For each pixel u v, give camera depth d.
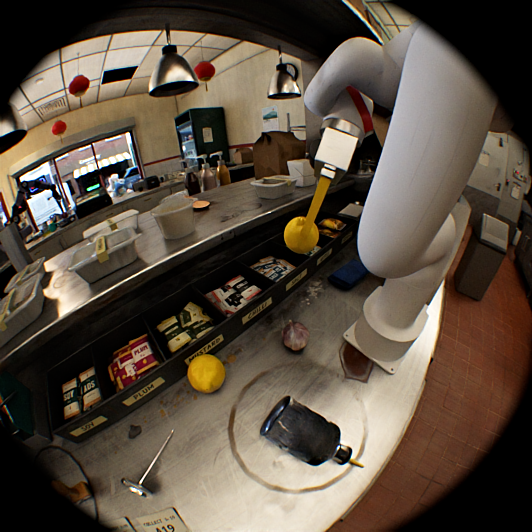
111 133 2.943
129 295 0.512
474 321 1.110
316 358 0.340
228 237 0.499
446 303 1.364
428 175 0.096
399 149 0.109
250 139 2.732
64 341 0.392
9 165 1.572
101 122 2.703
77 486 0.104
